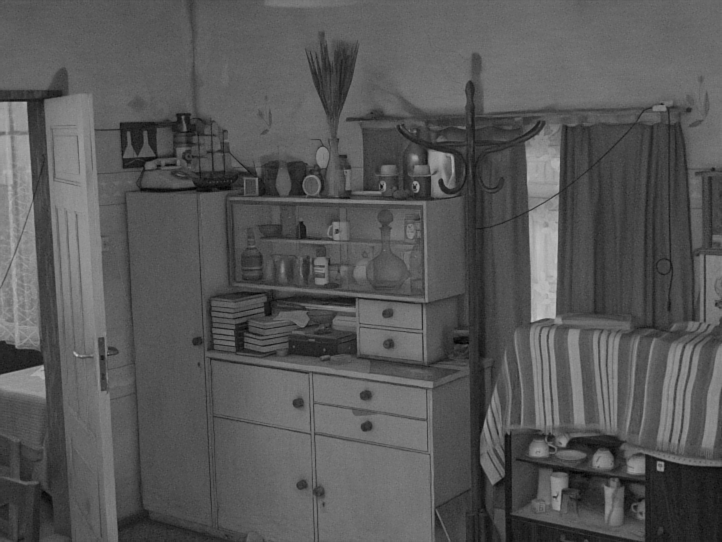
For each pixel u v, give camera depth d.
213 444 4.909
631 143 4.102
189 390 4.956
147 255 5.010
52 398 4.986
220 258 4.894
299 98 5.046
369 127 4.840
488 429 3.985
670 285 4.050
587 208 4.190
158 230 4.949
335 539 4.561
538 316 4.443
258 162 5.235
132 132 5.101
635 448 3.679
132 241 5.056
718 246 3.985
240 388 4.772
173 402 5.026
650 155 4.076
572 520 3.944
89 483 4.481
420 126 4.687
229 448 4.854
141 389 5.140
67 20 4.784
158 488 5.154
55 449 5.017
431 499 4.256
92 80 4.910
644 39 4.077
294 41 5.024
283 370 4.617
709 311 3.975
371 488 4.420
